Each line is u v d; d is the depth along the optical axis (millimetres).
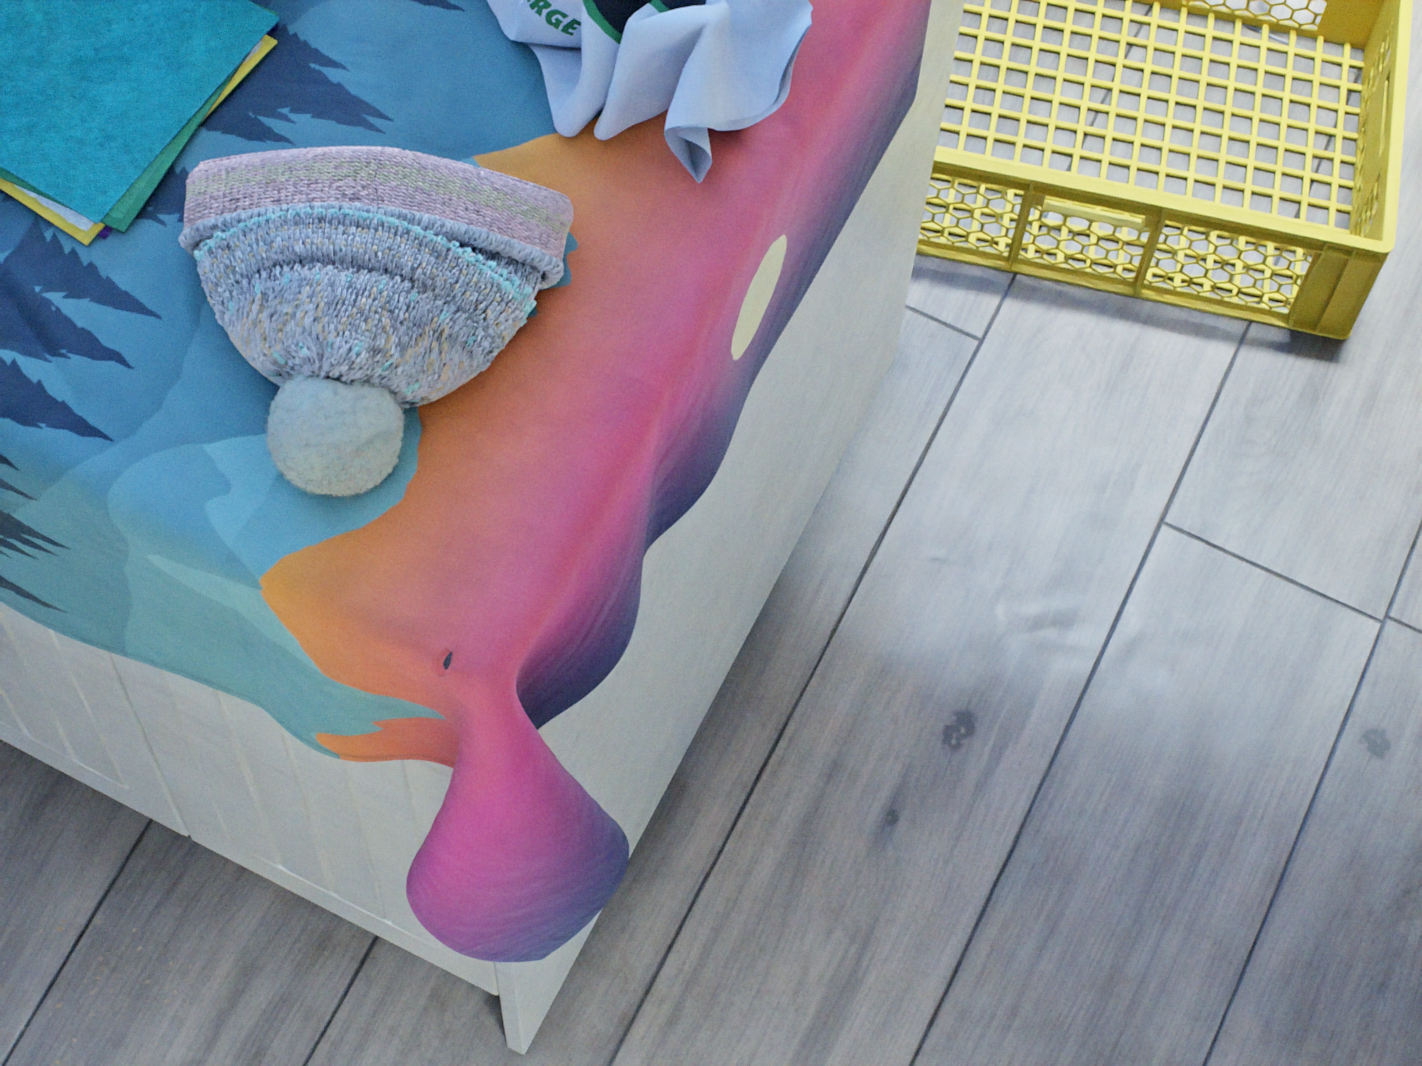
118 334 1503
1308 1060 2264
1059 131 2712
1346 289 2544
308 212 1459
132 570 1512
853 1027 2263
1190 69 2758
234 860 2136
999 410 2554
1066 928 2312
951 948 2300
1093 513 2506
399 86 1592
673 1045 2248
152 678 1793
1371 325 2619
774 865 2328
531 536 1454
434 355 1441
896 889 2323
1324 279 2537
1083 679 2425
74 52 1585
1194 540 2497
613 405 1493
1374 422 2567
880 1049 2255
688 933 2296
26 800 2324
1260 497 2522
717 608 2190
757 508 2163
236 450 1472
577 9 1556
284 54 1600
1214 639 2450
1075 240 2570
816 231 1740
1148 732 2403
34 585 1587
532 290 1488
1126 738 2399
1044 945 2304
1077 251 2591
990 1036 2264
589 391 1498
